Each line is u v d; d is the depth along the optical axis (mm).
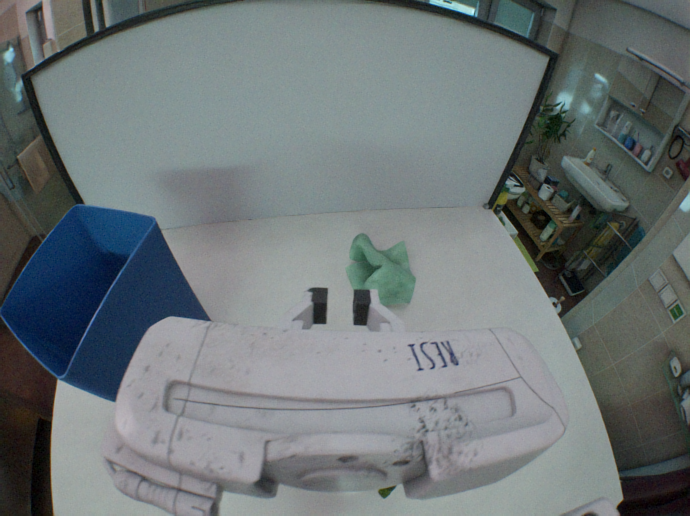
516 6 1368
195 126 562
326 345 115
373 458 65
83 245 349
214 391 89
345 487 78
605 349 927
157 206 706
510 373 101
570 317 1290
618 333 857
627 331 805
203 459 63
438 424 85
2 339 916
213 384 90
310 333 121
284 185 767
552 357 592
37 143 975
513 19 1472
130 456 62
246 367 99
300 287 690
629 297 807
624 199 1341
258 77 513
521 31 1554
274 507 352
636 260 828
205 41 413
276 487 82
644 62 815
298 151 691
